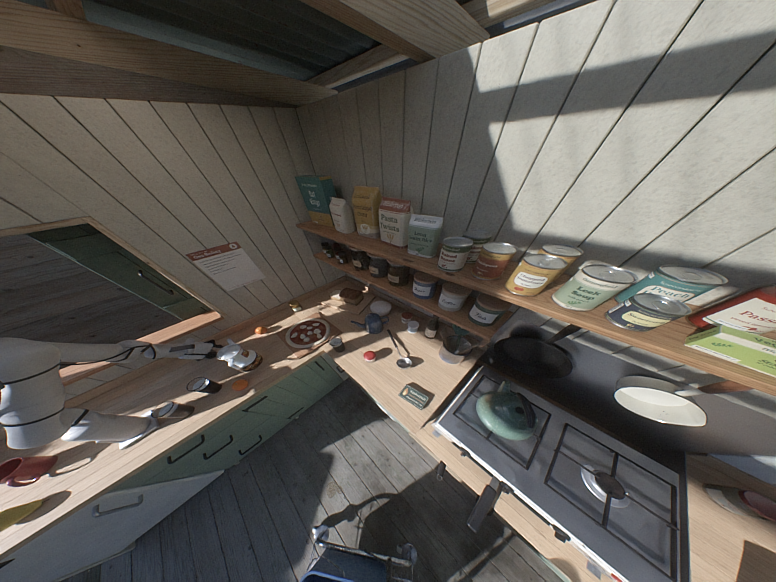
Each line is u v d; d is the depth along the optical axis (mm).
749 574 457
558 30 310
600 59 303
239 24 549
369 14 324
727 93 267
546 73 343
